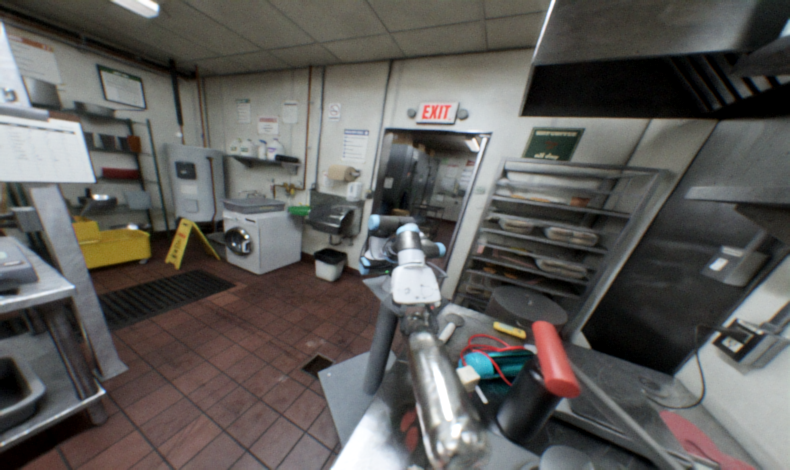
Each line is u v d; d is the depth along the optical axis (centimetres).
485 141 166.1
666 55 50.7
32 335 105.3
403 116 181.2
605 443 43.5
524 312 91.0
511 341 69.6
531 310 92.8
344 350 142.5
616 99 89.3
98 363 104.2
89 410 84.7
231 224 217.8
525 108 102.2
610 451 42.2
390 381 50.8
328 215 233.4
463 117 163.3
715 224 68.1
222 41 178.9
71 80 194.0
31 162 72.4
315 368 127.3
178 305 163.3
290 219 231.8
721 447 45.6
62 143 76.1
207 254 252.1
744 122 70.8
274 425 97.3
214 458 84.3
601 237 131.2
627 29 51.8
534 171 149.9
